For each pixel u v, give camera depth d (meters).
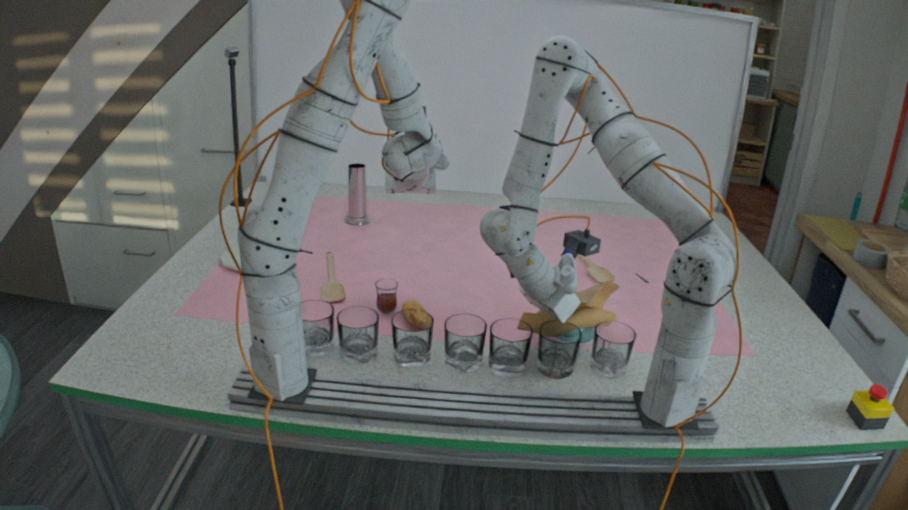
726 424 1.046
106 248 2.562
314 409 1.003
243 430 1.049
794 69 5.191
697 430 0.985
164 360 1.133
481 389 1.064
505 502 1.833
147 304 1.326
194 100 2.235
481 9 1.907
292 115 0.828
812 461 1.015
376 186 2.186
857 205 1.965
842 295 1.565
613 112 0.975
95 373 1.064
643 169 0.917
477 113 2.057
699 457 1.010
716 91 1.972
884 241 1.625
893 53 1.911
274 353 0.954
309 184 0.857
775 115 5.082
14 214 2.538
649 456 0.998
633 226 1.953
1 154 2.404
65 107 2.283
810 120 2.064
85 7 2.123
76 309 2.684
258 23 1.952
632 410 1.029
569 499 1.851
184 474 1.544
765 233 4.170
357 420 1.007
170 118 2.273
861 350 1.433
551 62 0.975
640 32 1.907
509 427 1.005
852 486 1.093
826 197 2.182
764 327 1.380
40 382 2.131
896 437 0.985
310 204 0.876
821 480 1.529
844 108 2.027
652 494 1.870
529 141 1.012
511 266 1.112
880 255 1.445
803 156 2.125
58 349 2.360
